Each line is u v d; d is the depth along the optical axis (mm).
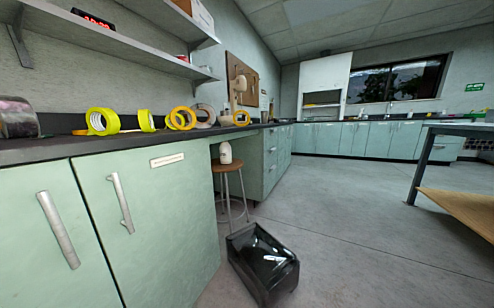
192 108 725
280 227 1195
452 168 2390
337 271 835
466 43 2408
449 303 677
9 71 533
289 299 712
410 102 2868
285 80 3796
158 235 450
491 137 814
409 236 1063
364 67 3134
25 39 555
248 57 2156
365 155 2917
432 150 2473
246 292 747
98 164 310
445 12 2017
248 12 1896
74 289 295
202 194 612
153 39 962
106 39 623
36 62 581
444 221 1201
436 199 1162
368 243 1015
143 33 907
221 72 1626
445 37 2488
